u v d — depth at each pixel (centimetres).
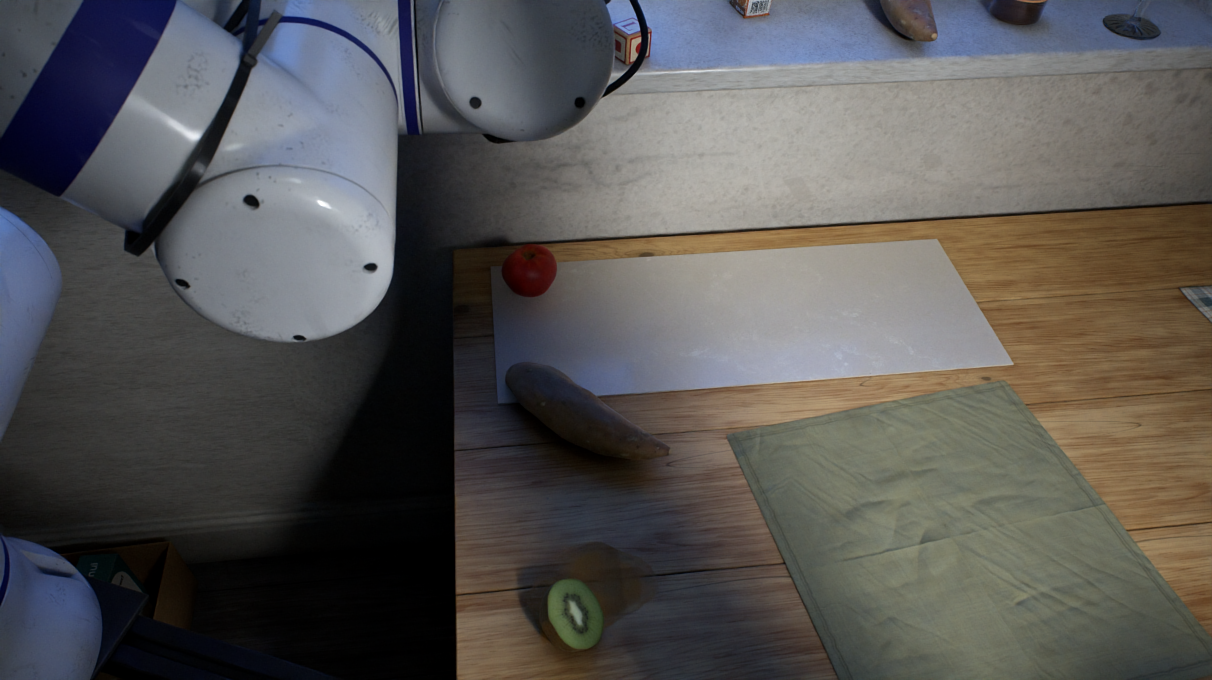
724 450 85.3
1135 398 90.9
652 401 89.4
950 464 84.5
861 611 73.6
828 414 88.6
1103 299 101.5
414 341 121.7
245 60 34.8
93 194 33.5
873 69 92.6
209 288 36.4
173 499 143.3
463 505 80.3
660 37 94.8
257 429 132.2
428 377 127.8
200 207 33.6
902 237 108.8
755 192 108.6
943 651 71.2
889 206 112.9
